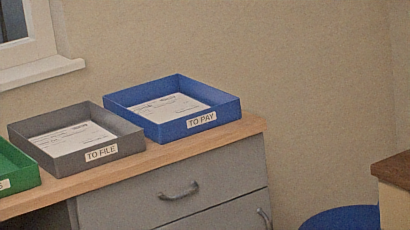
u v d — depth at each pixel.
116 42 2.946
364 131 3.545
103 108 2.789
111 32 2.929
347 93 3.461
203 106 2.859
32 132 2.804
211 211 2.719
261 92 3.266
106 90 2.967
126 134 2.573
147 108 2.901
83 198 2.501
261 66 3.241
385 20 3.474
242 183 2.751
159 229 2.644
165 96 2.995
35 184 2.467
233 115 2.731
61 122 2.845
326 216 3.429
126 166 2.530
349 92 3.464
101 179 2.498
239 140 2.711
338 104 3.451
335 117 3.458
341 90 3.443
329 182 3.515
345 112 3.476
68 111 2.848
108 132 2.758
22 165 2.573
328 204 3.538
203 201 2.697
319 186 3.495
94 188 2.494
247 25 3.175
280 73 3.288
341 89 3.442
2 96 2.797
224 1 3.108
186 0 3.036
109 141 2.549
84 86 2.925
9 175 2.424
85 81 2.923
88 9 2.873
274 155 3.356
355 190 3.591
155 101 2.951
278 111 3.321
